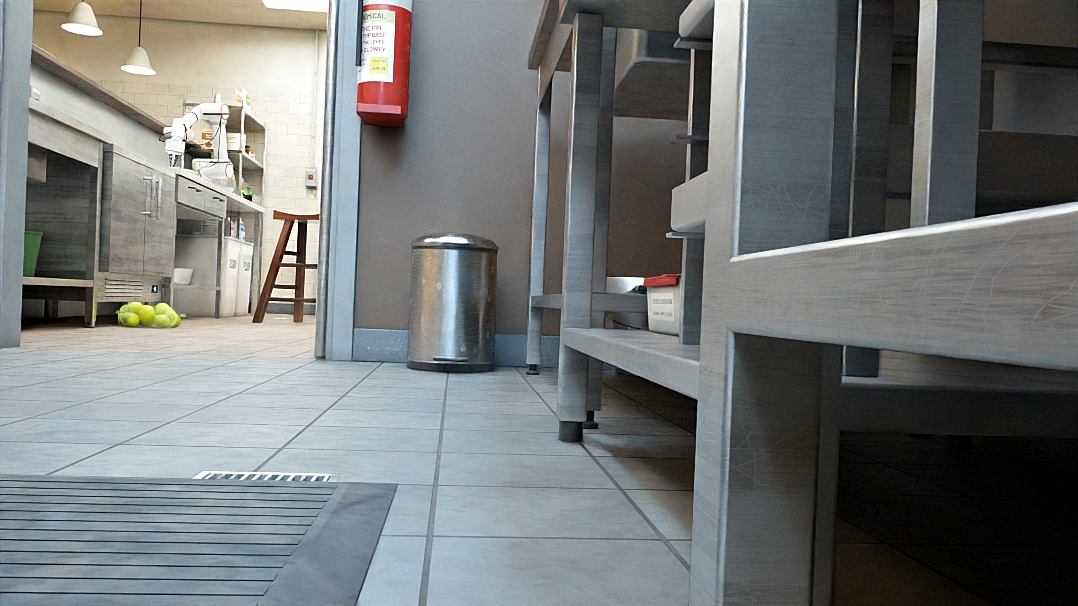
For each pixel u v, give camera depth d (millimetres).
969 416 440
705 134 824
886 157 479
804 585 339
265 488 830
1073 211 150
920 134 333
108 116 5770
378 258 2641
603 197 1387
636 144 2713
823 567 434
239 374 2061
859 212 478
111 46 8015
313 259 8208
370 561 642
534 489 922
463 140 2662
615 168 2708
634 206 2714
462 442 1208
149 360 2351
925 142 329
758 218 336
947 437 1326
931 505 925
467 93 2662
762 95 336
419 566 640
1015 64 830
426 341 2383
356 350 2626
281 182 8173
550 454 1141
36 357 2297
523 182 2681
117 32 8019
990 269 172
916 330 198
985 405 441
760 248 336
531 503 857
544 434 1314
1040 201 501
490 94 2668
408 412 1502
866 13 477
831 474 433
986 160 503
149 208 4572
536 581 617
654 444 1262
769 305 292
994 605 606
